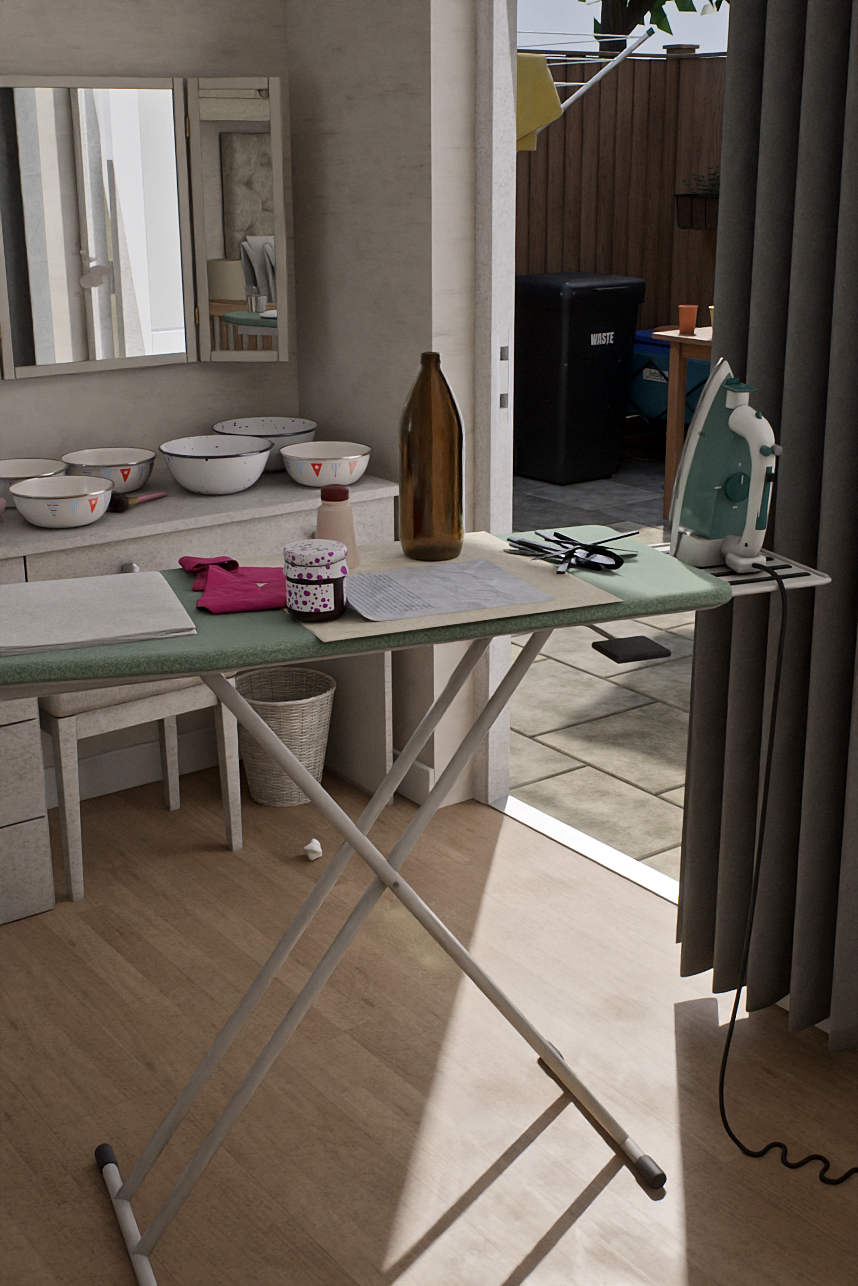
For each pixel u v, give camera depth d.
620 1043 2.623
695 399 6.807
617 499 6.576
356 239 3.383
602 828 3.441
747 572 2.168
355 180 3.346
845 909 2.386
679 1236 2.161
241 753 3.577
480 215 3.198
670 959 2.890
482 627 1.890
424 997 2.768
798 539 2.343
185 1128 2.405
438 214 3.159
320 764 3.581
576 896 3.133
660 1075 2.533
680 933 2.788
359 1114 2.437
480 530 3.394
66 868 3.115
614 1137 2.326
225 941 2.966
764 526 2.133
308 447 3.415
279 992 2.787
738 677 2.459
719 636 2.509
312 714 3.484
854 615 2.342
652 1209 2.216
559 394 6.657
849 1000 2.435
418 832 2.074
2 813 2.974
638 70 7.143
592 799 3.592
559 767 3.777
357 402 3.497
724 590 2.011
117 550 2.983
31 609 1.876
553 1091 2.492
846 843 2.353
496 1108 2.449
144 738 3.677
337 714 3.666
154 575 2.011
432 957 2.902
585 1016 2.704
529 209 6.972
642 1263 2.110
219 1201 2.239
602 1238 2.158
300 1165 2.316
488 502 3.352
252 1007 2.199
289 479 3.385
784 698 2.416
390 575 2.068
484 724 2.067
